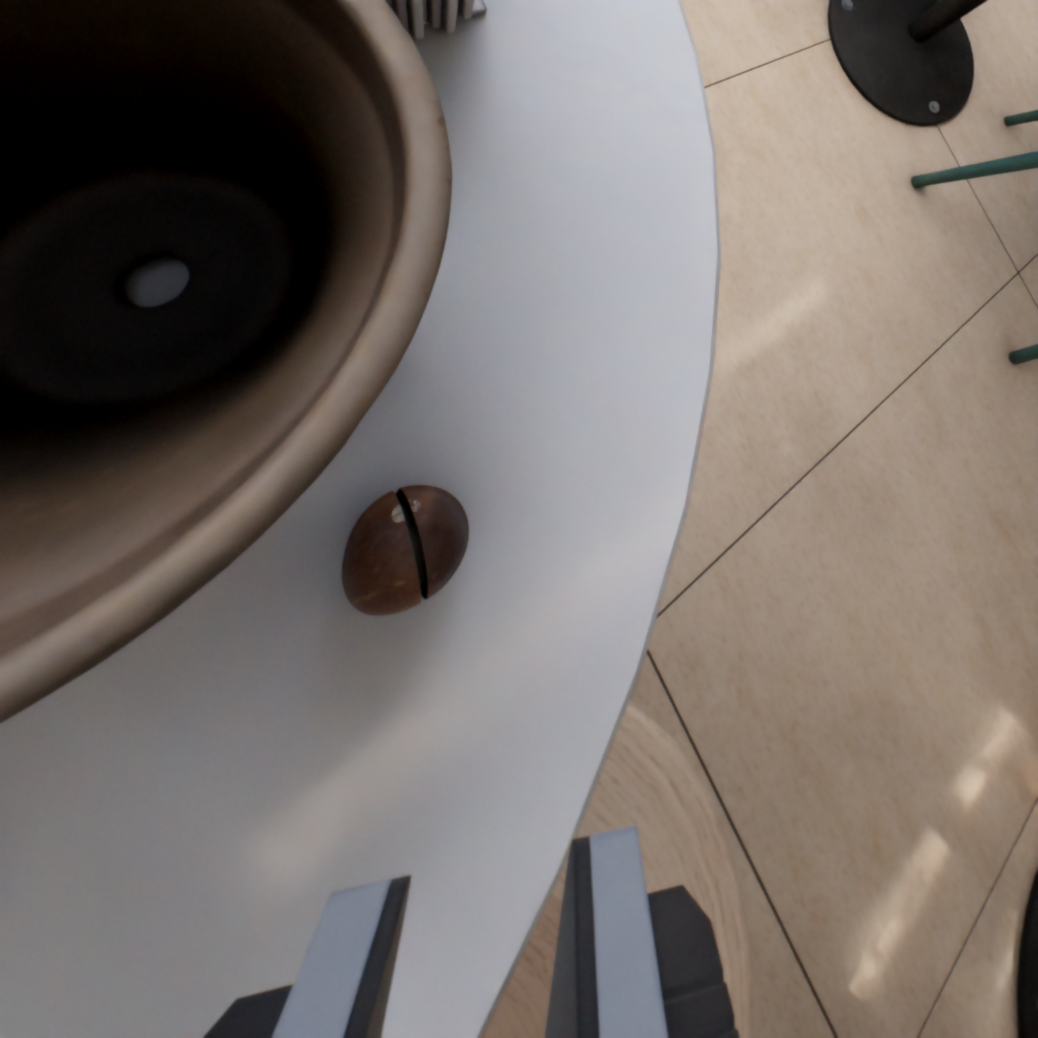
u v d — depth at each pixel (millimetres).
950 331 1152
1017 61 1532
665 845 355
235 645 132
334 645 140
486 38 201
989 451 1107
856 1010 744
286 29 109
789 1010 712
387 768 138
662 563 177
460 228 179
